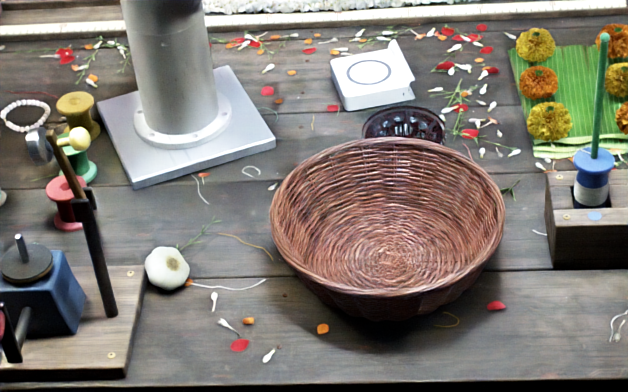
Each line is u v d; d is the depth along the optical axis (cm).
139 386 120.3
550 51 155.8
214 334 124.8
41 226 140.8
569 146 143.5
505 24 166.2
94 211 142.1
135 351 123.9
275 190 142.4
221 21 170.6
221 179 144.8
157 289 130.8
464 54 161.3
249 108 152.8
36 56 169.9
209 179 145.0
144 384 120.3
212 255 134.4
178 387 120.1
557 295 125.1
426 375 118.1
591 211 125.4
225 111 151.0
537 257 129.8
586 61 156.8
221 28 170.2
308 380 118.9
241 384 119.4
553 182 129.5
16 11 177.8
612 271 127.1
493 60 159.6
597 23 164.4
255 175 144.8
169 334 125.4
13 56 170.4
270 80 160.3
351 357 120.8
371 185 141.6
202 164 145.7
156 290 130.7
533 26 165.2
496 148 144.7
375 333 123.0
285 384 119.0
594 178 123.9
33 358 121.7
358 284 128.8
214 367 121.3
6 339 115.2
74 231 139.3
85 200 114.7
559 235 125.0
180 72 142.3
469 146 145.7
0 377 121.8
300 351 122.0
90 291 128.7
